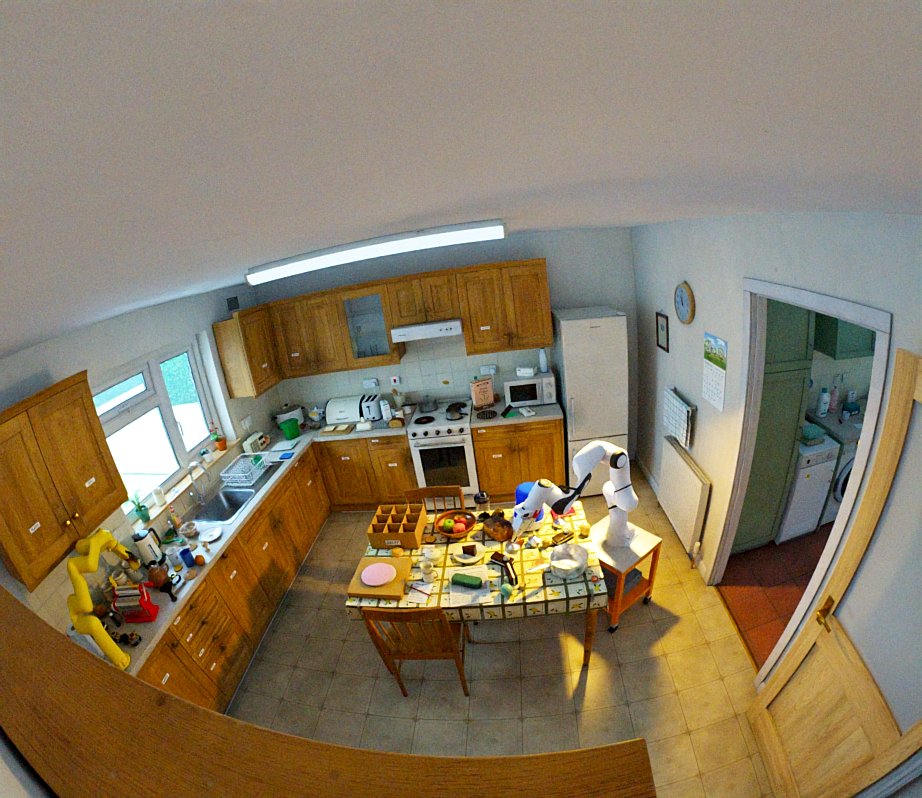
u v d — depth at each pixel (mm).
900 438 696
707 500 2484
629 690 1784
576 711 1735
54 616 1091
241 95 192
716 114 305
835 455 2183
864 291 908
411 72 227
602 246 3556
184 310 2759
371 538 2290
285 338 3698
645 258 3236
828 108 199
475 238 1714
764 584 2190
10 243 194
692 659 1851
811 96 190
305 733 1675
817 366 2573
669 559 2748
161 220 423
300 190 532
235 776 191
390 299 3526
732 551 2490
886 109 140
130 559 1680
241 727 246
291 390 4209
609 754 212
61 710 172
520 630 2412
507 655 2225
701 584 2412
